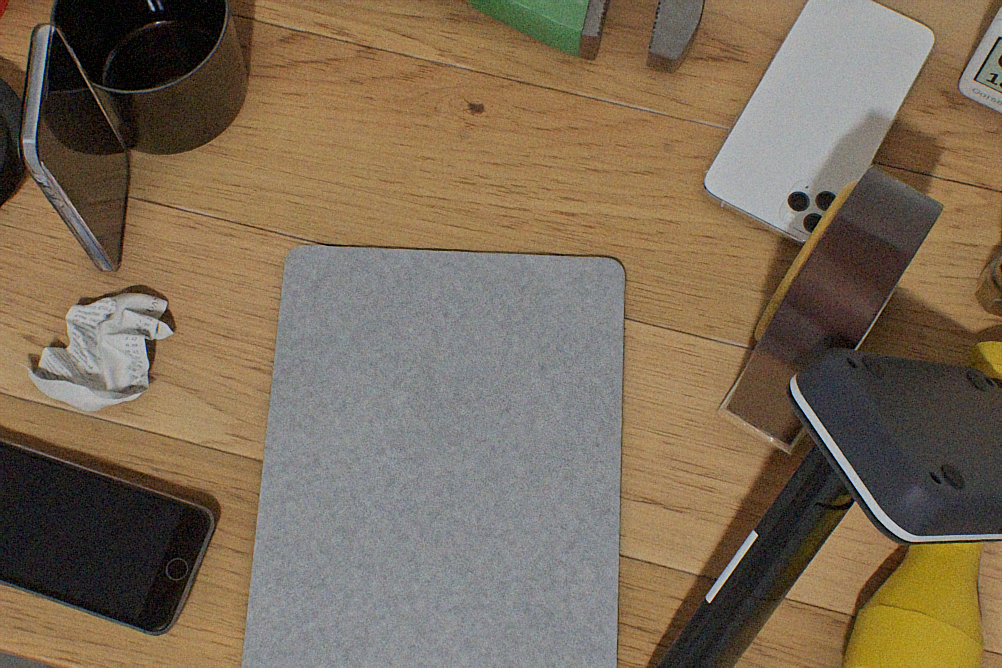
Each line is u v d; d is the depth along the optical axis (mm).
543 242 796
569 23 809
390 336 773
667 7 819
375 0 850
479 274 785
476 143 818
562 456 750
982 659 687
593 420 756
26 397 770
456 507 741
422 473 747
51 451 759
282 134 821
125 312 765
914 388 635
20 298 789
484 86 830
